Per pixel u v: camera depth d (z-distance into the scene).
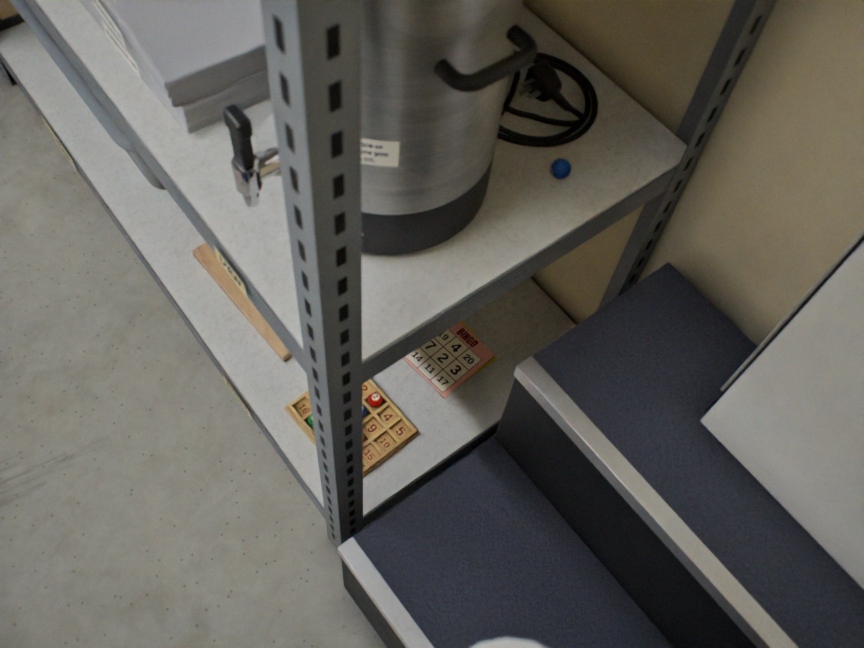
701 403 0.932
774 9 0.762
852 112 0.751
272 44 0.442
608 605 1.004
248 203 0.743
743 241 0.946
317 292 0.612
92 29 0.953
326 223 0.547
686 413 0.924
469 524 1.043
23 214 1.476
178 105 0.850
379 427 1.204
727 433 0.892
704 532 0.853
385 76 0.613
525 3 1.042
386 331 0.775
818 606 0.822
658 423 0.914
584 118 0.920
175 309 1.330
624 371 0.945
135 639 1.125
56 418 1.282
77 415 1.287
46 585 1.152
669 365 0.954
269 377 1.238
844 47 0.725
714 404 0.907
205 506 1.230
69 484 1.230
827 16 0.723
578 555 1.034
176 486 1.242
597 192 0.884
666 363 0.955
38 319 1.369
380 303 0.791
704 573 0.830
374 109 0.642
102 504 1.218
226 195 0.843
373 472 1.174
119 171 1.417
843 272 0.723
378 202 0.737
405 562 1.012
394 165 0.695
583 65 0.986
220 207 0.835
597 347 0.959
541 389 0.924
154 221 1.368
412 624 0.974
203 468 1.260
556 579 1.016
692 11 0.839
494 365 1.279
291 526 1.225
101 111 1.286
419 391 1.246
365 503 1.150
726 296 1.017
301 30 0.408
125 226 1.359
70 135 1.450
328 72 0.443
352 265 0.610
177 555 1.189
